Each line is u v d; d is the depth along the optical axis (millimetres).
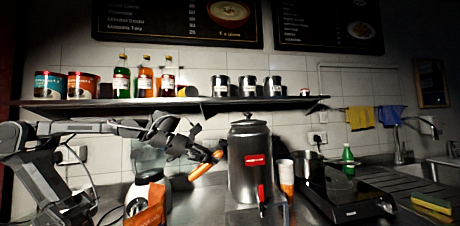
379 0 1146
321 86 943
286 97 690
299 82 926
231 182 468
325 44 966
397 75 1100
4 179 613
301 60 944
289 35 917
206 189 722
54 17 701
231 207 420
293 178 561
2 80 595
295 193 646
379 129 1020
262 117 856
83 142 671
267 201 442
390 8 1163
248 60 870
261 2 934
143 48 768
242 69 857
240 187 439
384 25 1133
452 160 1011
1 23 597
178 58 790
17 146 326
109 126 374
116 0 733
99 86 642
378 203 486
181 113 768
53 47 681
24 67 660
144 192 491
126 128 371
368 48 1037
